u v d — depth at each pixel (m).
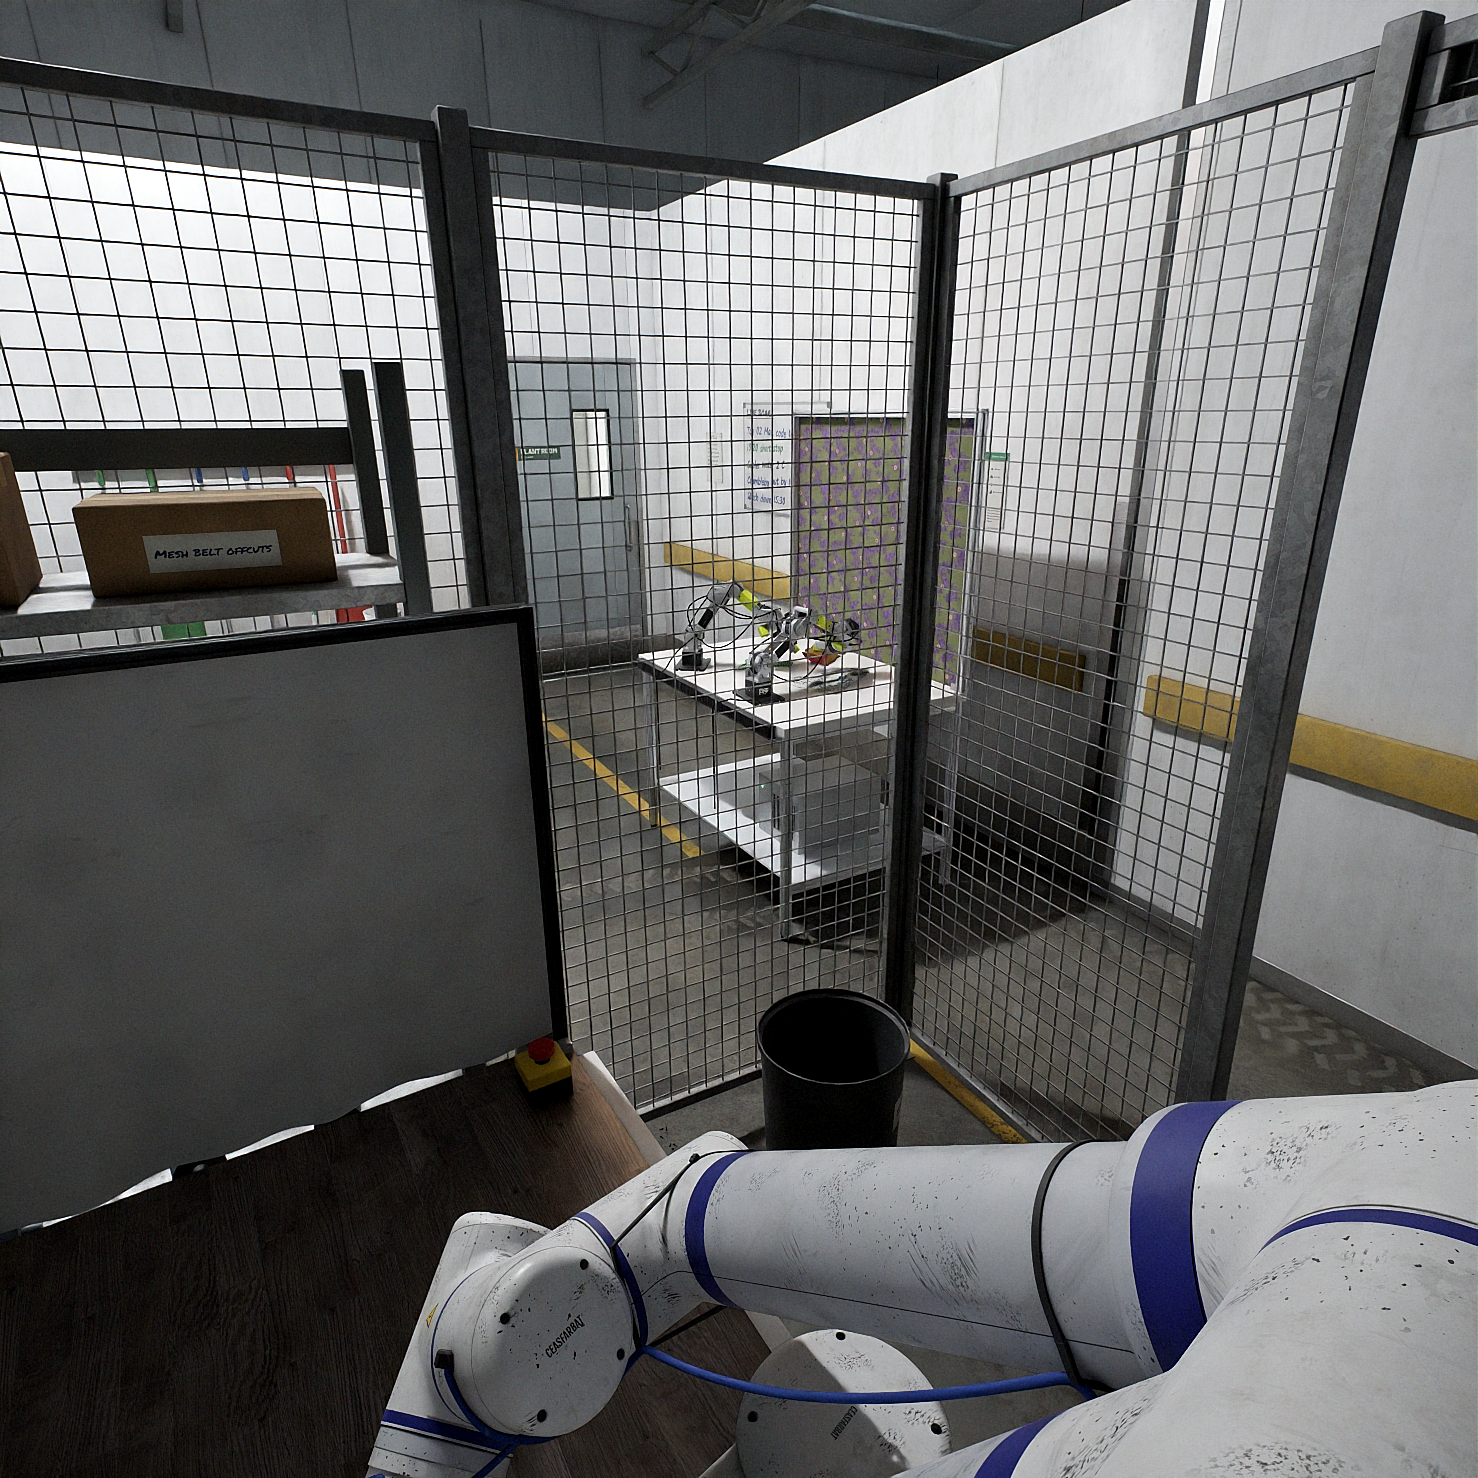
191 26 8.060
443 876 1.408
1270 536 1.551
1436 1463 0.203
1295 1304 0.253
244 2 8.178
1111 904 3.669
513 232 5.793
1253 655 1.609
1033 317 3.554
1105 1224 0.398
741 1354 1.064
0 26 7.545
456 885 1.423
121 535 1.278
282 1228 1.235
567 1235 0.684
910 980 2.677
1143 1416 0.249
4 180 4.677
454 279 1.651
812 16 9.259
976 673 4.142
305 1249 1.204
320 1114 1.404
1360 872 2.838
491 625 1.307
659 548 6.832
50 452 1.436
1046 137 3.382
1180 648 3.235
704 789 4.203
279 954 1.314
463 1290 0.682
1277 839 3.047
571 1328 0.607
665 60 9.886
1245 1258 0.332
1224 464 2.993
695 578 6.452
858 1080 2.409
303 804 1.285
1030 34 10.112
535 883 1.503
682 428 6.246
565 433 6.274
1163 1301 0.354
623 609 6.826
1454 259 2.397
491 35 9.088
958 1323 0.460
